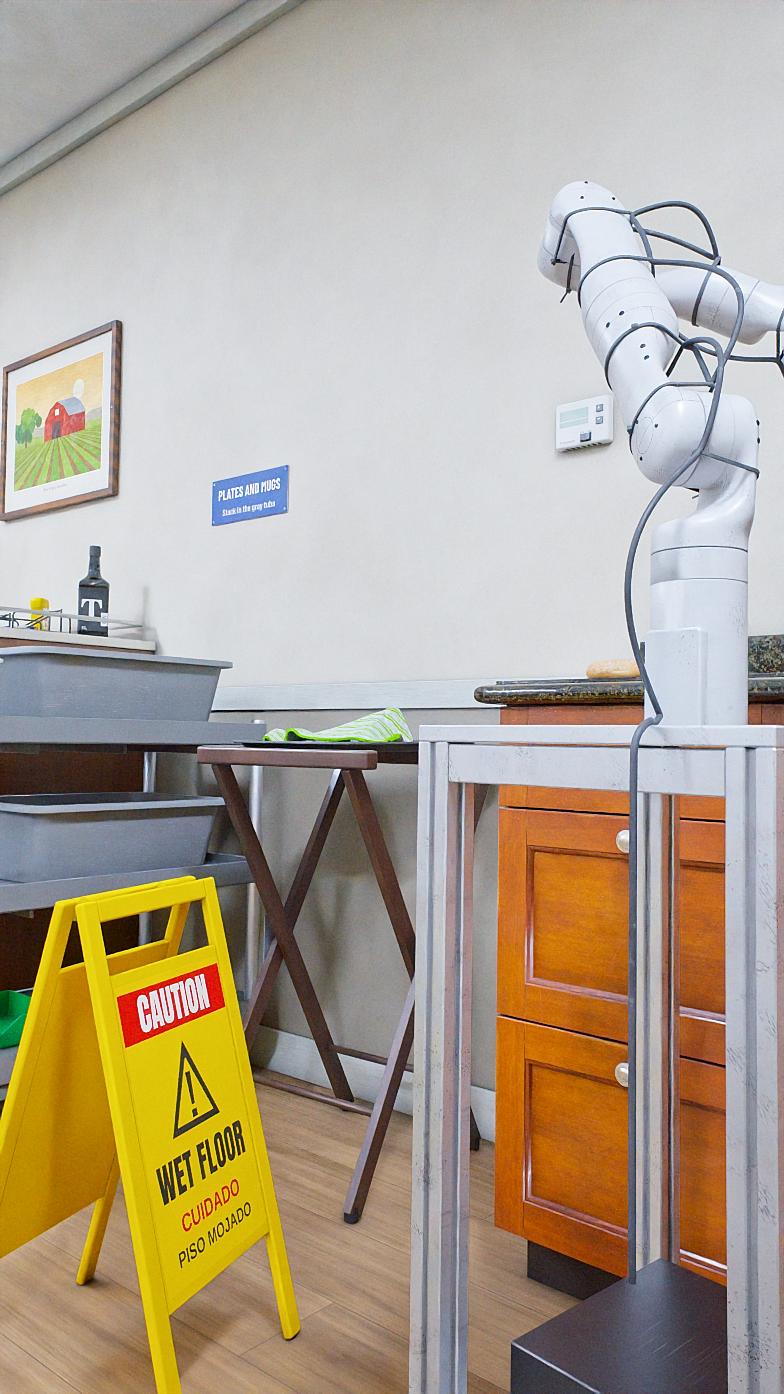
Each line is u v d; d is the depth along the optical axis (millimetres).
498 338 2258
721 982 1362
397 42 2489
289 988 2595
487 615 2246
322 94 2651
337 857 2507
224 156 2898
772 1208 750
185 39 2968
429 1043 1014
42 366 3459
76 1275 1622
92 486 3240
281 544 2683
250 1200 1448
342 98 2603
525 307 2215
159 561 3021
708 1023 1363
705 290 1250
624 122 2079
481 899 2224
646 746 1268
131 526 3118
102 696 2247
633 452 1061
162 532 3017
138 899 1395
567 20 2178
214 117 2934
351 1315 1519
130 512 3124
